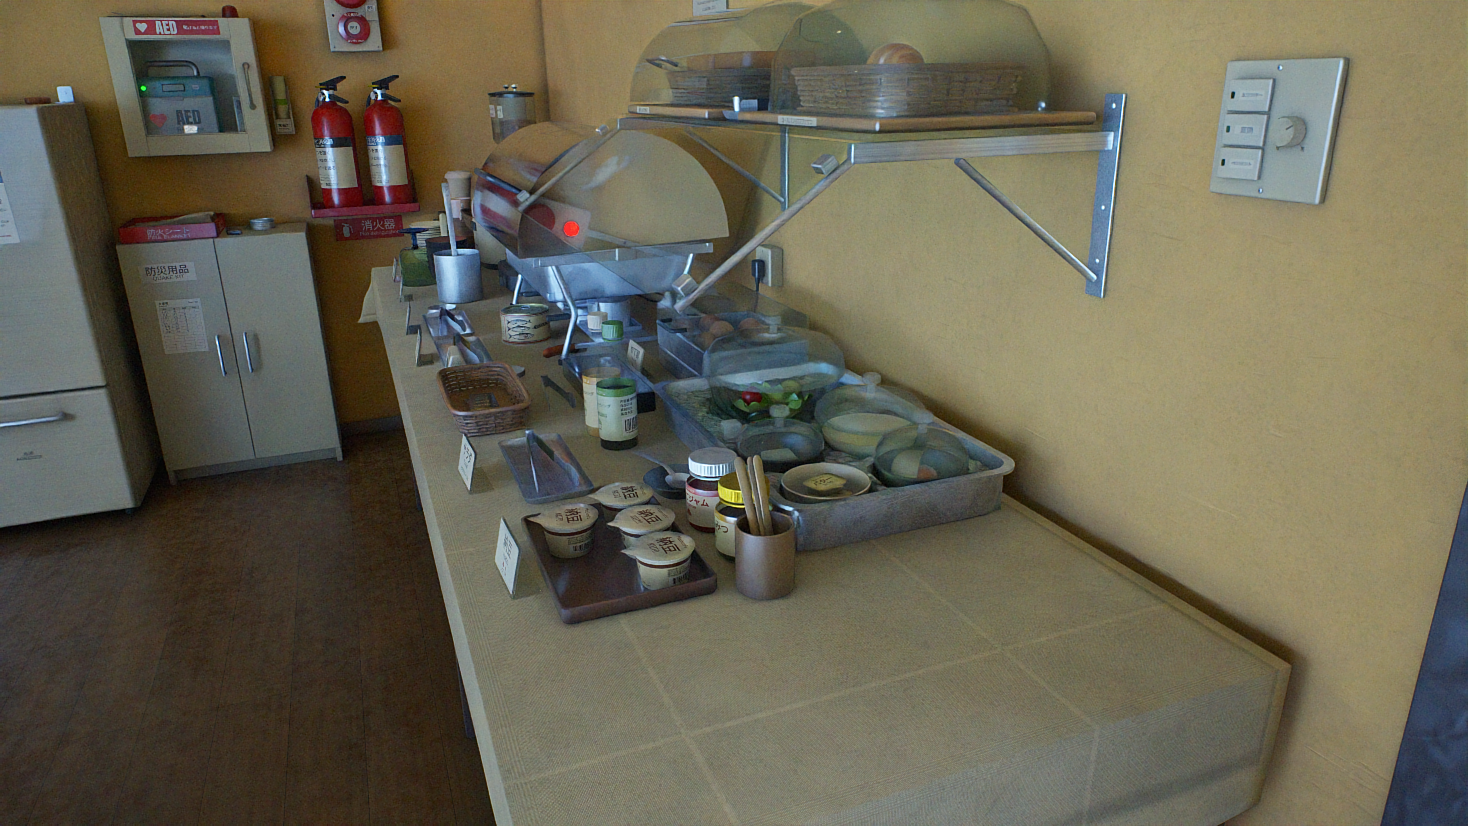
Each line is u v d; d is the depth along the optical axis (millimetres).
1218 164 897
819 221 1707
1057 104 1109
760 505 1033
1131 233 1031
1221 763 881
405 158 3394
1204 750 865
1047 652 906
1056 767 795
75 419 2885
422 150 3559
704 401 1474
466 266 2371
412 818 1788
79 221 2858
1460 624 752
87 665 2285
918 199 1404
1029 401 1230
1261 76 853
